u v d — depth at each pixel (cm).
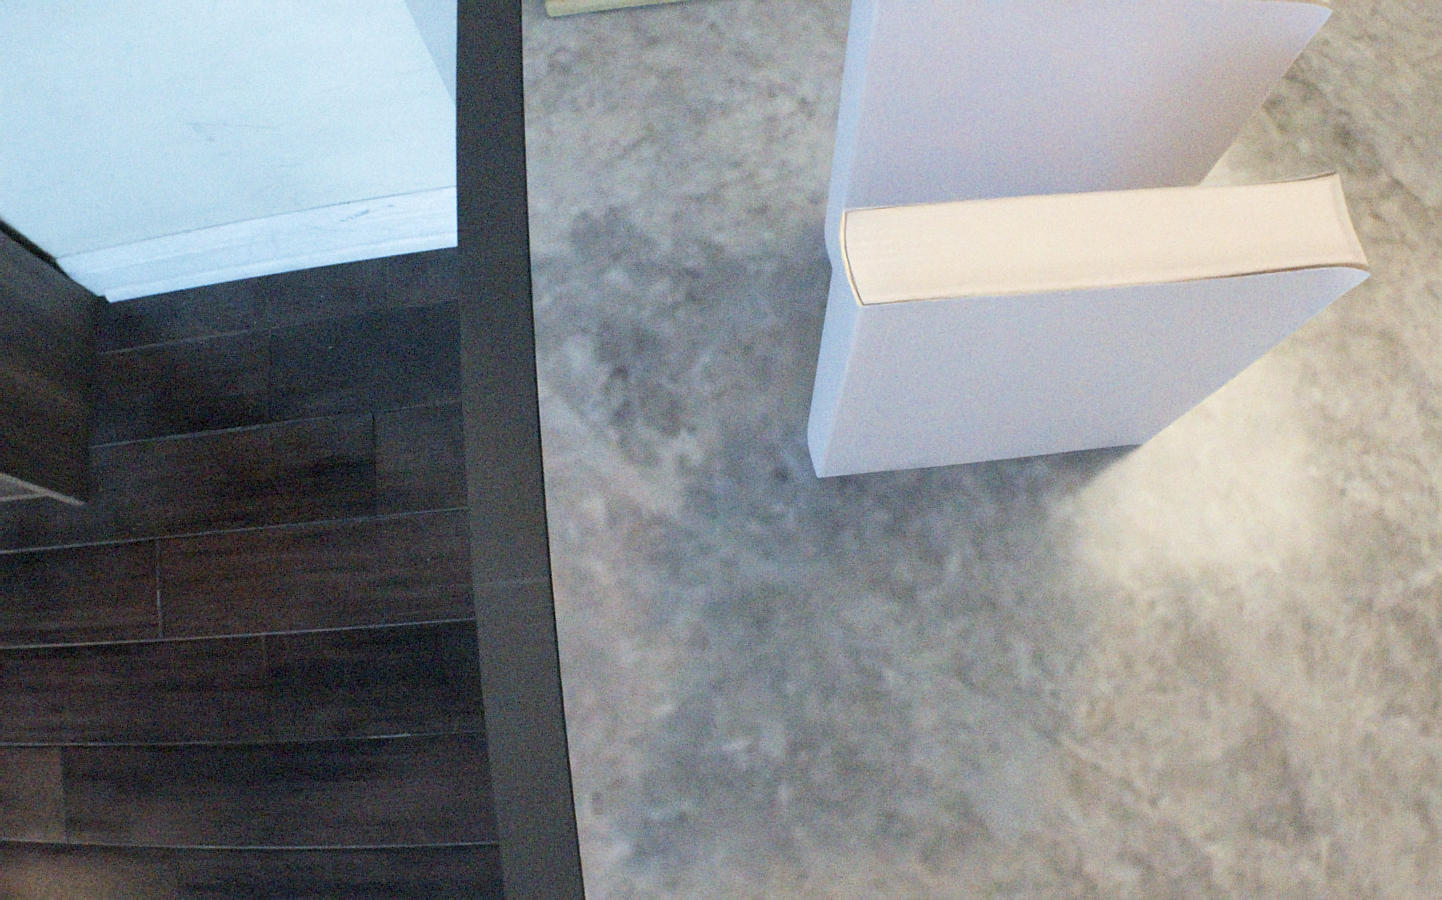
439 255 133.7
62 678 123.0
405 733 121.3
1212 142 34.9
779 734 41.1
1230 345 30.5
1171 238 25.1
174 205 117.1
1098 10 27.2
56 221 114.8
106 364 131.8
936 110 32.6
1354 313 44.3
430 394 129.8
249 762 120.6
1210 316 27.6
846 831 40.2
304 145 109.7
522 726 41.6
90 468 128.8
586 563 42.6
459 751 120.8
